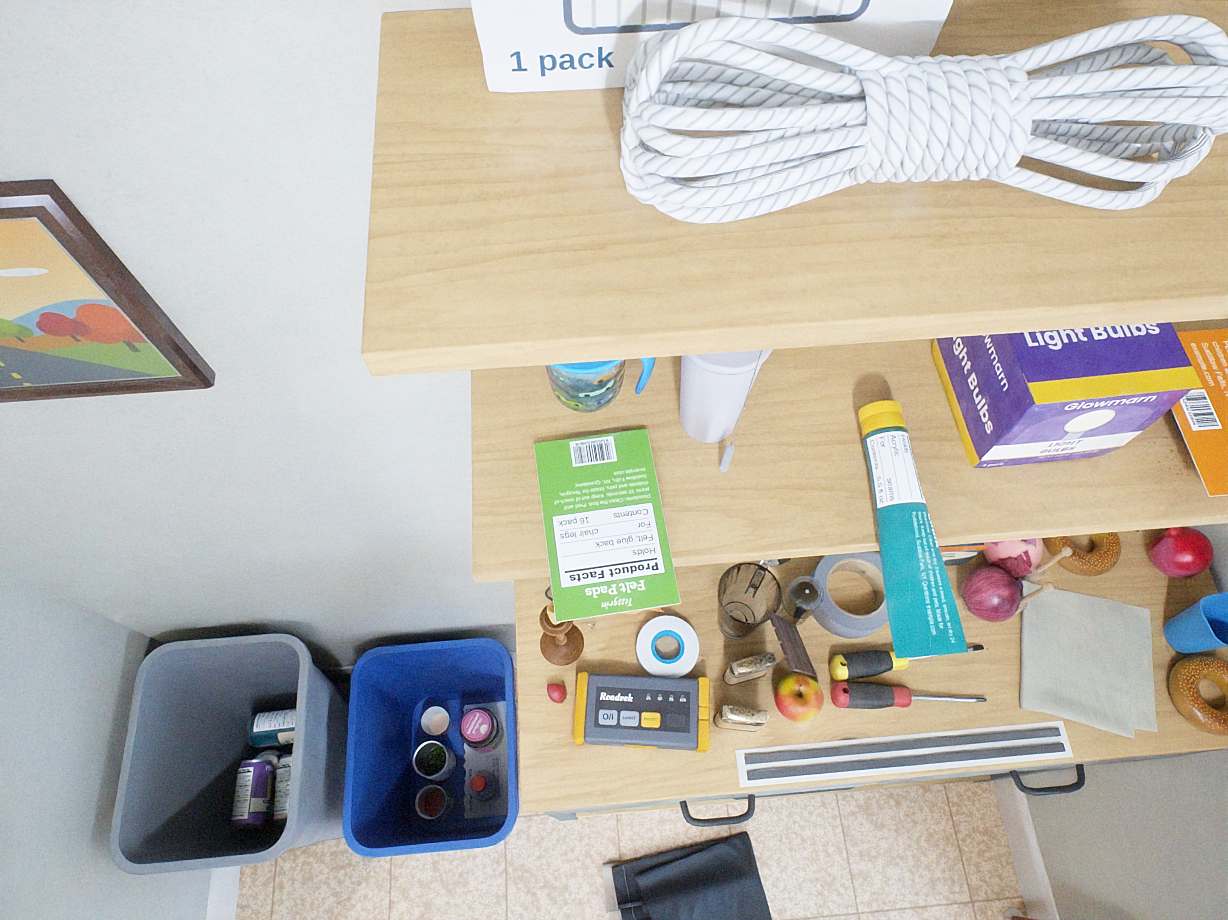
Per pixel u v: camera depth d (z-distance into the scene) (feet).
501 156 1.315
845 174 1.202
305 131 1.689
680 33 1.030
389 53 1.416
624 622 3.693
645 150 1.102
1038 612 3.704
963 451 2.260
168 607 4.484
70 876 4.092
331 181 1.817
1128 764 4.623
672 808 5.769
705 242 1.242
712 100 1.230
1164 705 3.554
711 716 3.519
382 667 5.450
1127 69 1.076
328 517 3.537
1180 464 2.248
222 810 5.284
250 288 2.123
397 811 5.708
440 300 1.192
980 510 2.184
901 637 2.023
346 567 4.141
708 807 6.069
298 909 5.761
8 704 3.749
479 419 2.291
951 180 1.300
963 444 2.263
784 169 1.095
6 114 1.592
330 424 2.804
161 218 1.874
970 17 1.469
